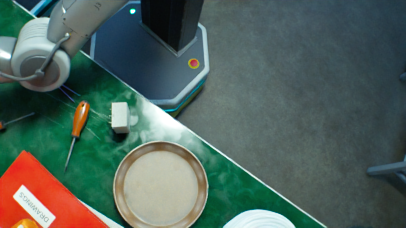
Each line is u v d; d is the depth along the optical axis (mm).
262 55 1567
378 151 1527
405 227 1429
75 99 551
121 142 543
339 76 1617
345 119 1545
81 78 564
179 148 535
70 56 436
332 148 1484
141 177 526
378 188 1466
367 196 1443
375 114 1591
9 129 514
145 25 1201
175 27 1032
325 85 1582
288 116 1493
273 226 488
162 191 525
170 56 1200
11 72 412
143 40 1202
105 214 503
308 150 1459
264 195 556
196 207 519
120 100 564
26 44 381
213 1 1618
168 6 949
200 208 510
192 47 1226
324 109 1539
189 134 567
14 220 448
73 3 371
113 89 568
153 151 541
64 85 555
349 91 1600
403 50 1784
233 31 1581
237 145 1409
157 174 532
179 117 1403
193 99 1438
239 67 1525
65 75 439
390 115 1609
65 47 415
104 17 402
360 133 1538
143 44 1197
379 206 1438
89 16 391
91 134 538
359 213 1410
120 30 1199
